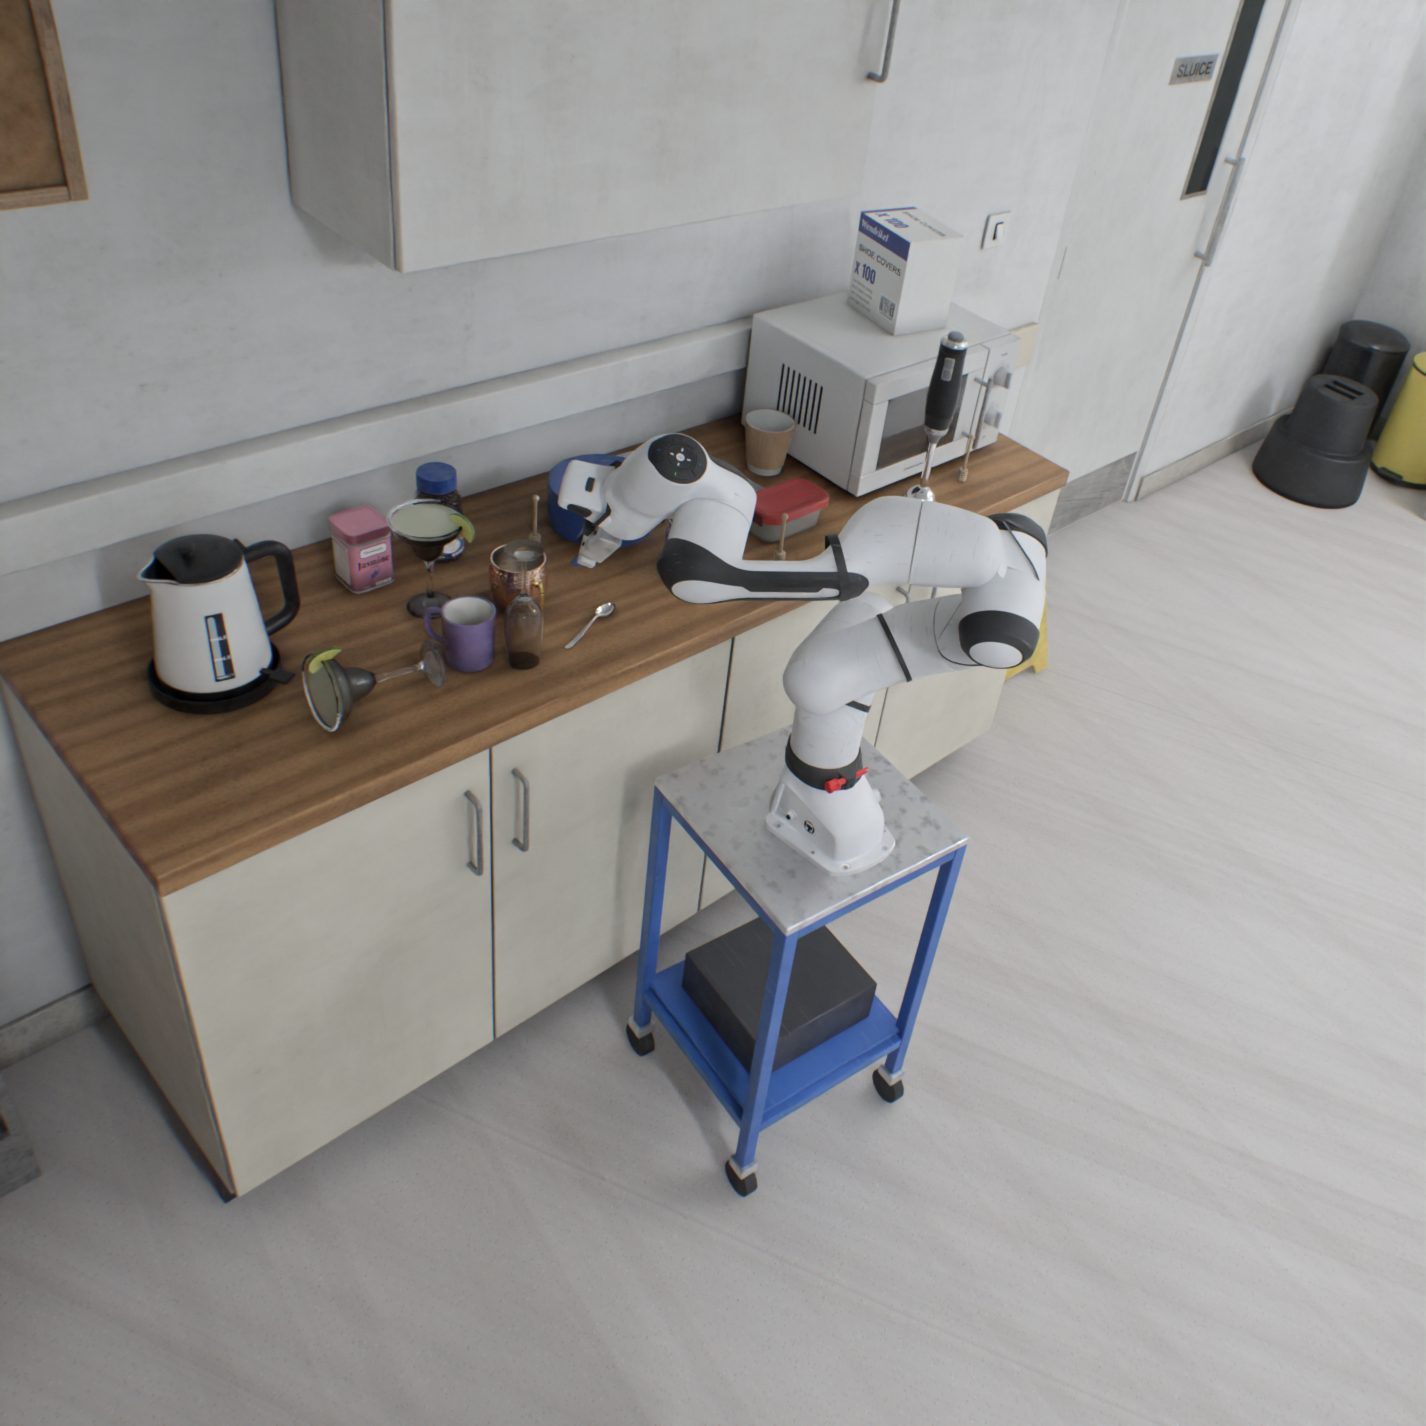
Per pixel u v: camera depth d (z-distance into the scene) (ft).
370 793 5.977
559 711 6.659
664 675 7.214
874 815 6.728
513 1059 8.213
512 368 7.729
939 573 5.285
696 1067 7.680
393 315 6.966
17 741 6.593
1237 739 12.073
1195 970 9.721
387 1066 7.227
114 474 6.264
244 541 7.015
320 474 6.954
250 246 6.199
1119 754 11.616
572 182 6.124
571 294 7.764
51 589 6.347
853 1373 7.009
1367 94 14.377
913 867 6.799
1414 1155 8.706
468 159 5.667
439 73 5.361
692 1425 6.666
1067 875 10.297
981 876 10.135
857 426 8.390
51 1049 7.731
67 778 5.955
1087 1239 7.858
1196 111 12.011
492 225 5.928
